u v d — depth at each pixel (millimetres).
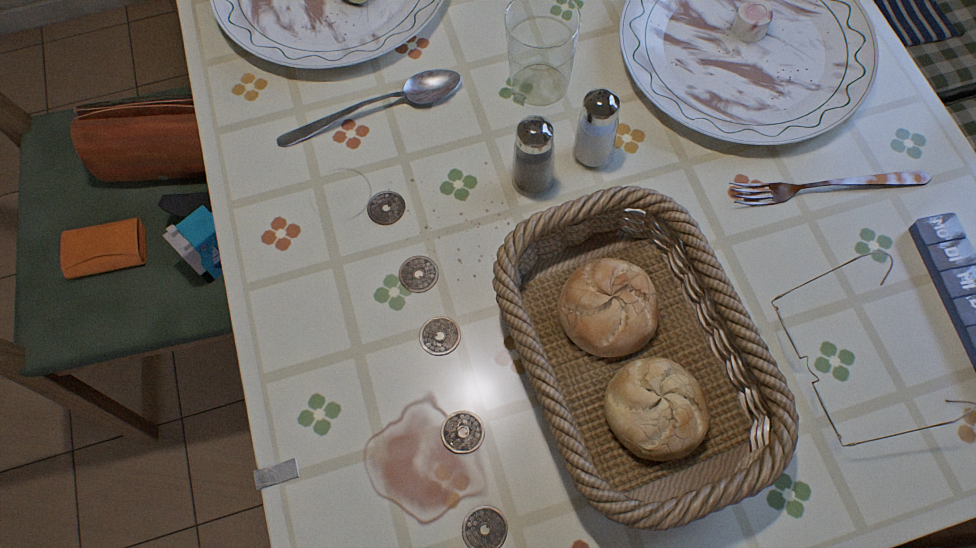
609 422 578
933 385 613
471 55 757
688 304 635
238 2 771
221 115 731
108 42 1732
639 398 557
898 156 702
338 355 629
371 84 744
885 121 719
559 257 654
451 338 632
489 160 706
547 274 648
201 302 976
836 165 699
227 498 1311
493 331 636
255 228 680
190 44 768
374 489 584
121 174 1008
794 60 740
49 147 1077
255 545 1279
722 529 569
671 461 578
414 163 706
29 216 1031
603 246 658
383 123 725
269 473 589
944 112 723
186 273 993
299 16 771
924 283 650
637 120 723
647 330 596
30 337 959
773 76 733
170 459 1340
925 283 650
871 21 769
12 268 1498
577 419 595
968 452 590
